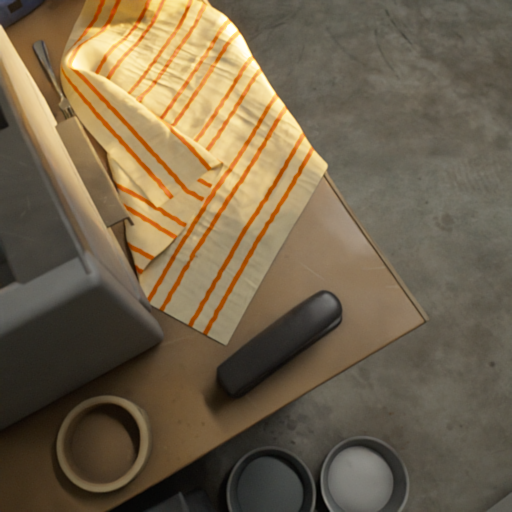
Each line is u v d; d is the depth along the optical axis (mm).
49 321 326
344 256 559
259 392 513
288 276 552
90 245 355
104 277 327
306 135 1462
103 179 519
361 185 1408
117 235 571
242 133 610
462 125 1464
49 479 489
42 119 476
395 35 1574
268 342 475
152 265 557
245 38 1577
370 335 530
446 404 1216
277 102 624
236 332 533
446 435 1194
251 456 1144
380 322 534
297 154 597
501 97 1496
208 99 626
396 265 1331
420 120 1472
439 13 1604
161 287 549
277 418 1212
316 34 1578
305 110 1489
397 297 543
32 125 388
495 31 1582
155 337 493
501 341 1262
